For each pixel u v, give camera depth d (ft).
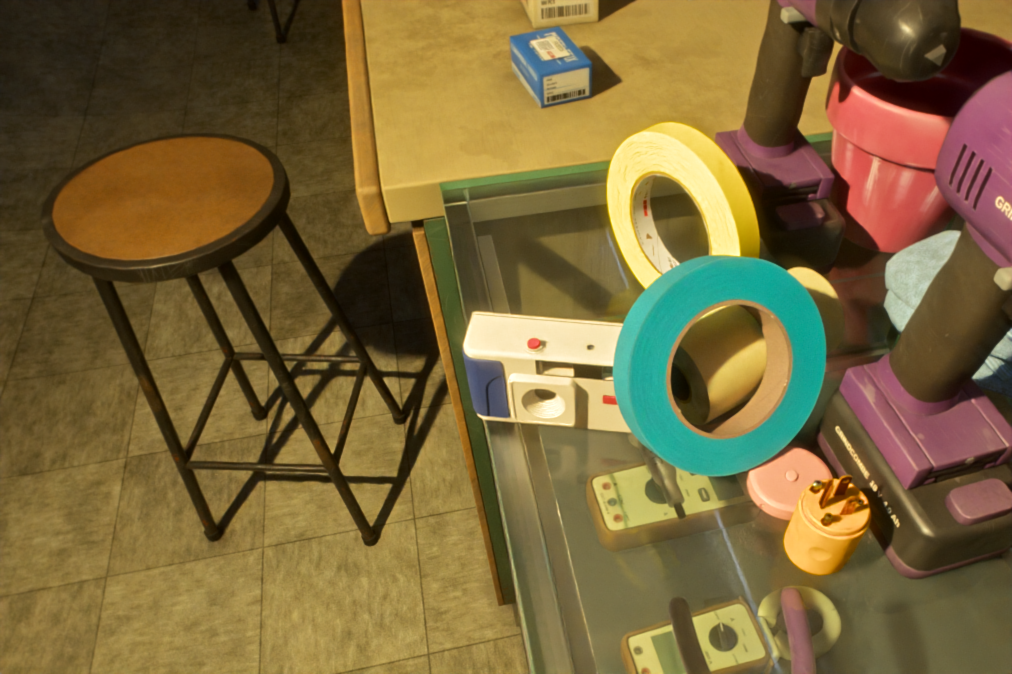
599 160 2.232
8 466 5.404
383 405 5.755
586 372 1.468
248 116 8.245
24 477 5.346
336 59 9.017
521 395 1.520
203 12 9.709
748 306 1.416
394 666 4.523
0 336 6.187
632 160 1.654
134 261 3.224
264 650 4.582
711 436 1.443
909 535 1.327
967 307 1.151
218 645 4.599
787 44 1.608
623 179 1.714
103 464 5.416
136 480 5.333
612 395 1.514
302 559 4.957
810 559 1.367
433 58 2.599
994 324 1.155
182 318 6.326
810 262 1.853
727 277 1.354
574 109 2.397
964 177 1.047
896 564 1.390
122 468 5.395
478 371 1.496
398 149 2.259
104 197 3.491
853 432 1.433
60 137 7.936
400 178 2.169
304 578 4.874
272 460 5.440
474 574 4.890
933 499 1.322
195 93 8.534
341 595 4.802
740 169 1.816
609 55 2.612
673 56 2.608
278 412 5.710
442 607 4.751
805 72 1.586
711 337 1.492
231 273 3.466
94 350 6.101
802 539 1.347
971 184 1.034
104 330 6.240
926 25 1.197
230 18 9.636
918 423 1.344
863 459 1.417
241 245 3.357
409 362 6.027
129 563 4.935
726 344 1.490
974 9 2.820
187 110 8.316
